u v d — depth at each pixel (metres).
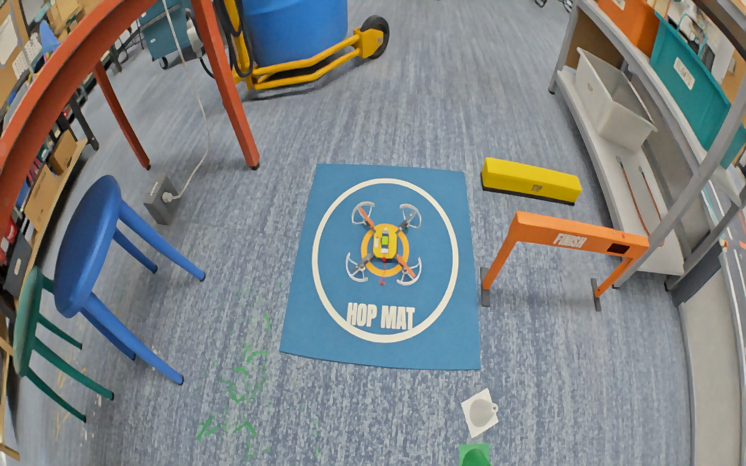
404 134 0.931
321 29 0.944
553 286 0.659
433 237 0.733
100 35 0.202
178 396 0.526
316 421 0.531
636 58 0.469
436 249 0.716
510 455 0.477
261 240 0.745
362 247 0.722
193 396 0.532
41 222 0.662
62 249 0.292
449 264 0.695
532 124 0.979
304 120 0.987
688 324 0.500
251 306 0.653
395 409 0.544
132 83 1.568
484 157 0.880
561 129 0.978
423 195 0.798
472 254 0.706
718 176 0.246
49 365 0.435
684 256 0.564
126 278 0.680
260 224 0.771
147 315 0.623
